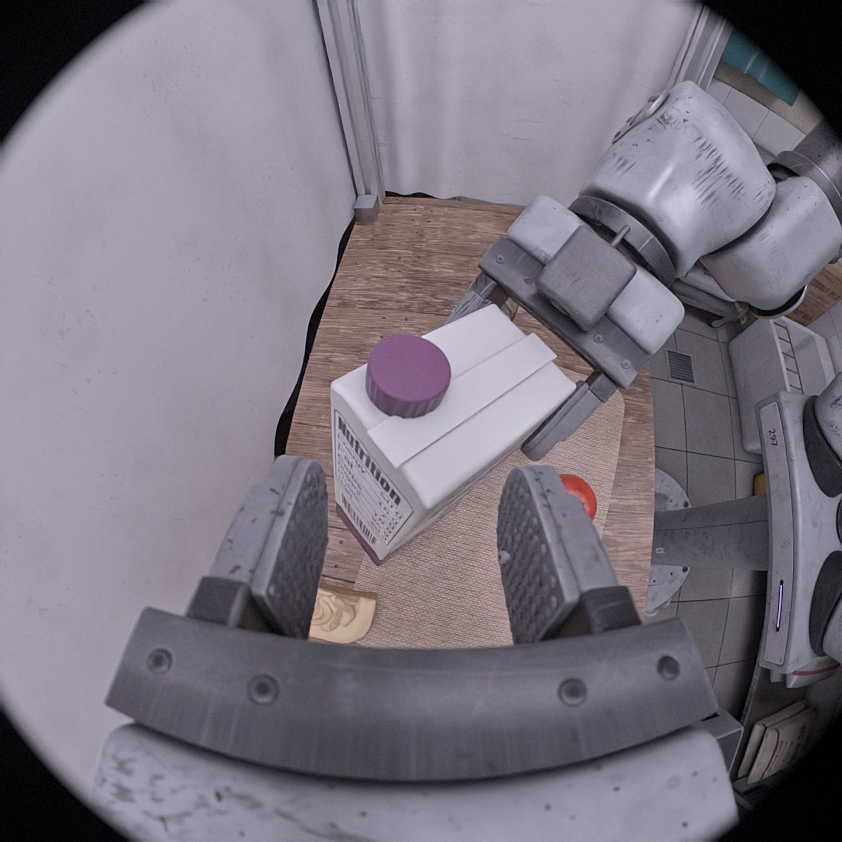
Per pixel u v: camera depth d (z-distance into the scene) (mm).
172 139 162
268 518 72
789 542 348
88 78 73
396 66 340
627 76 281
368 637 381
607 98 323
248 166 270
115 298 173
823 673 531
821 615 262
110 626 172
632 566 392
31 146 68
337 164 457
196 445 282
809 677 550
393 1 237
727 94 589
